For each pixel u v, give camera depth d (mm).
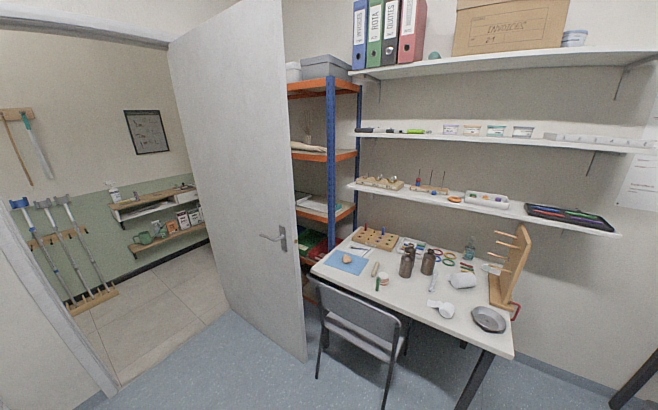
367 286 1132
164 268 2440
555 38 707
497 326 879
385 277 1129
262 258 1274
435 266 1280
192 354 1502
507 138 900
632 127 807
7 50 1274
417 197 1196
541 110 966
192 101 1159
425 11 1031
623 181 876
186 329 1695
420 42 1045
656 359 923
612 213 930
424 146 1320
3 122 1318
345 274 1224
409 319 1255
